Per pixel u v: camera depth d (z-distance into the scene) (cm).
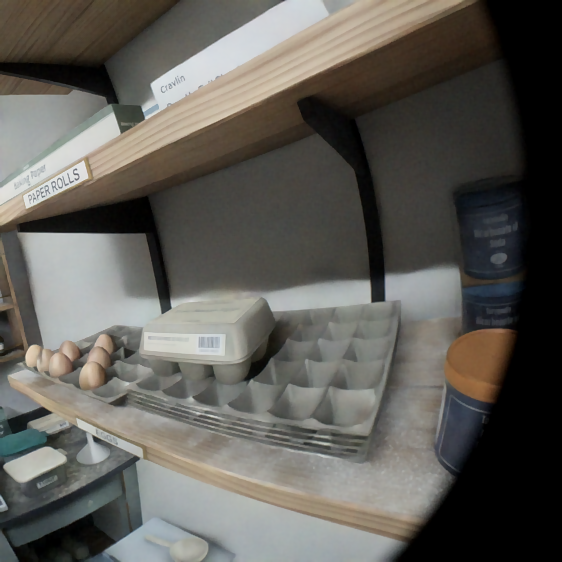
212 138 23.7
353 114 24.2
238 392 26.1
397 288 23.1
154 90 32.7
